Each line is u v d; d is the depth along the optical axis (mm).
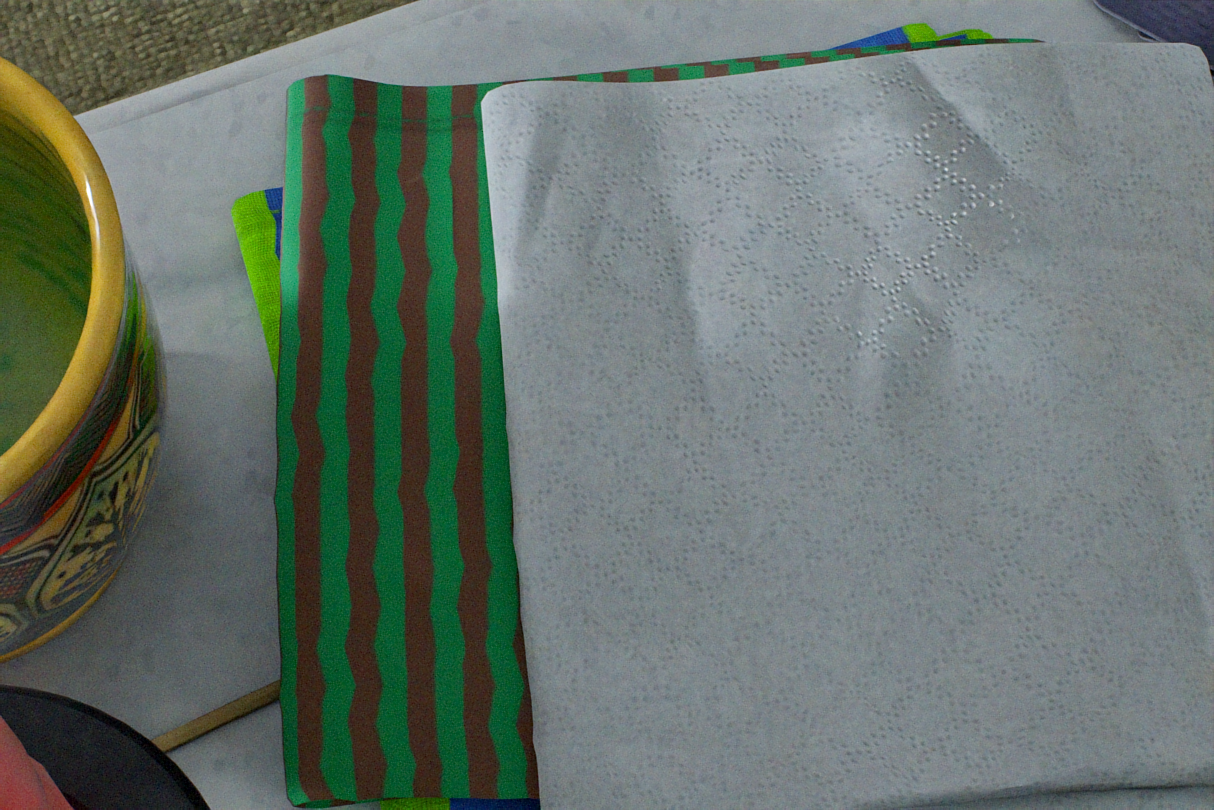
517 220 516
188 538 519
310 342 515
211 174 547
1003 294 514
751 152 528
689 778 477
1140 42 553
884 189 523
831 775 477
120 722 249
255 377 531
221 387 530
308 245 522
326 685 490
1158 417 509
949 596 493
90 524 464
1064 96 533
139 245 542
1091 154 529
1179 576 496
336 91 542
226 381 531
